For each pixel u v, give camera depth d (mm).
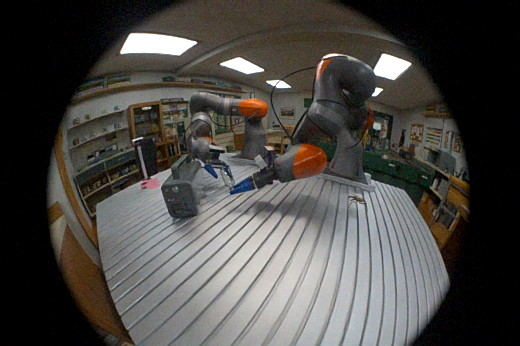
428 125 1785
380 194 656
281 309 237
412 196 1024
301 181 790
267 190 694
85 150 1233
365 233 410
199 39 1244
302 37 1147
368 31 560
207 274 309
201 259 348
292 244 398
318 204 581
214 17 771
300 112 6035
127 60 975
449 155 991
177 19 606
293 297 269
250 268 331
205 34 1140
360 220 473
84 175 1147
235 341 181
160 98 2318
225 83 3770
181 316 206
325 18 681
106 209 527
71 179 890
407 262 264
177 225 465
